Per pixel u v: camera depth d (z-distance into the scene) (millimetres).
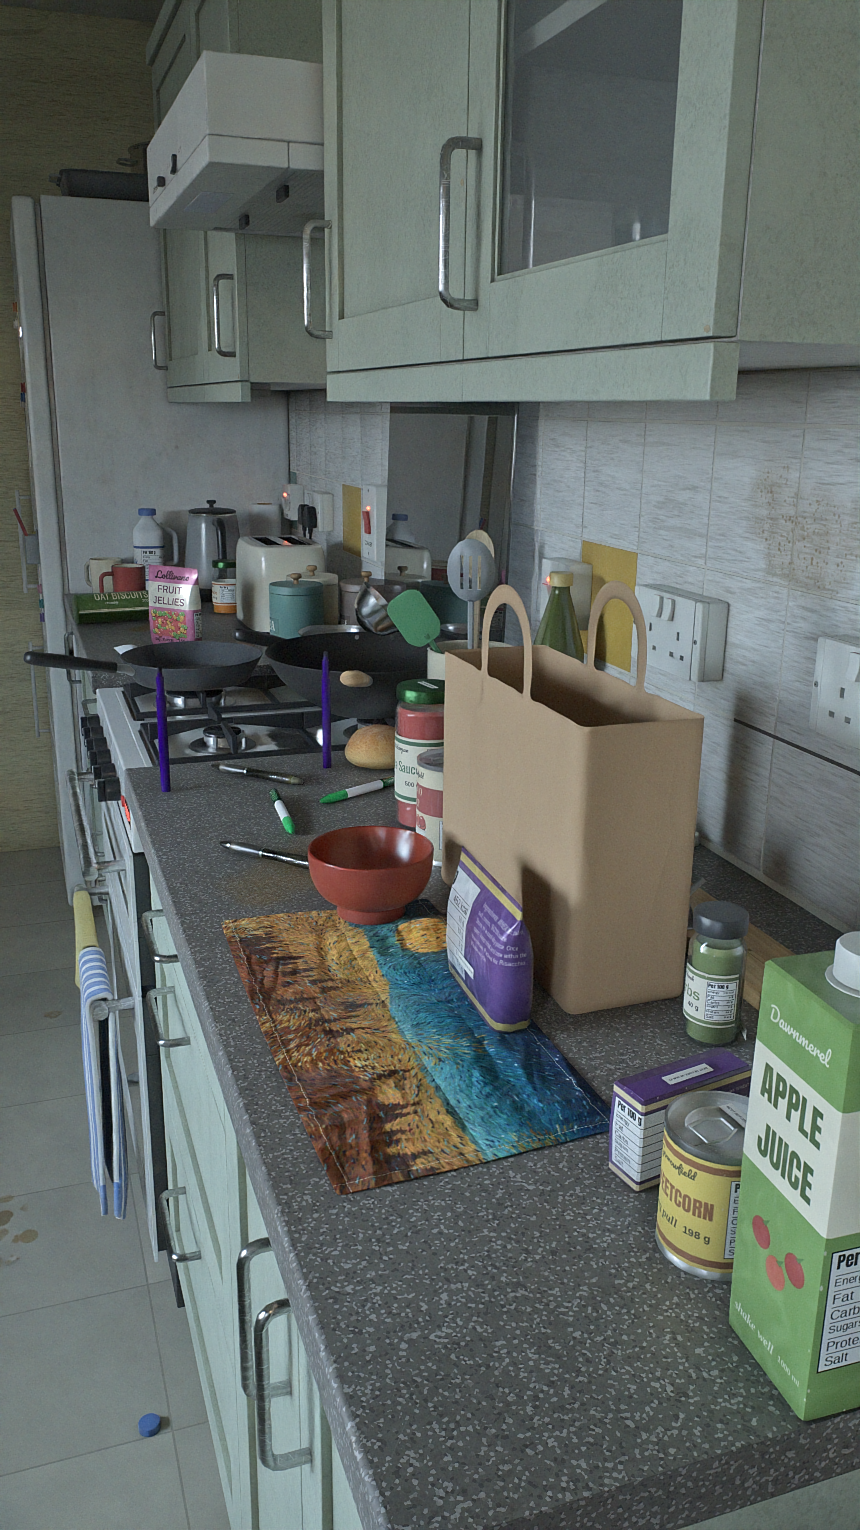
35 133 3271
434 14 1097
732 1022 903
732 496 1235
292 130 1445
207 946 1067
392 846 1177
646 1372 601
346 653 1956
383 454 2357
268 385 2293
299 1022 935
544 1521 527
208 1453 1621
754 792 1241
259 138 1437
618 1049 905
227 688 2152
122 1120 1855
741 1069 758
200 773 1568
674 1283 662
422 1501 528
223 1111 1101
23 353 2901
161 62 2627
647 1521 550
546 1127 802
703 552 1295
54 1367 1762
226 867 1250
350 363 1423
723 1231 656
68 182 2837
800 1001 545
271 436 3109
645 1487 543
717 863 1281
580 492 1561
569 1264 676
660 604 1317
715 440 1258
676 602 1291
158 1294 1910
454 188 1065
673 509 1346
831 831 1126
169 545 3098
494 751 1059
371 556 2353
